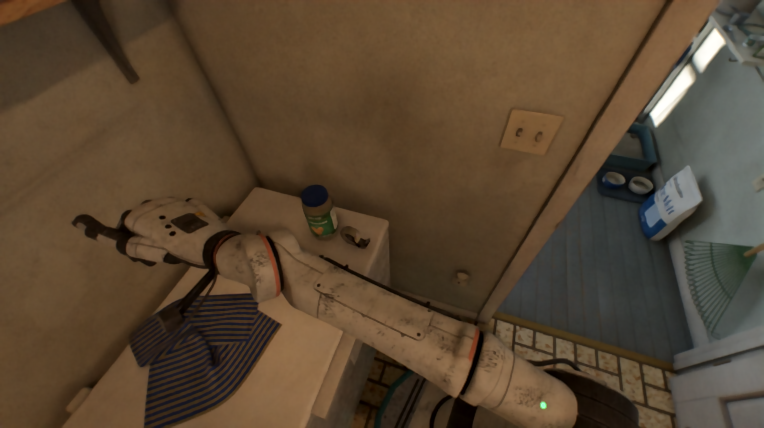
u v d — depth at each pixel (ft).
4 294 2.053
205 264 1.389
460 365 1.006
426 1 1.971
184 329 2.751
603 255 6.266
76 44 2.094
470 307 5.255
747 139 5.194
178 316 1.134
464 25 2.006
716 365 4.308
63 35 2.021
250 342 2.683
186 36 2.795
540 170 2.676
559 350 5.188
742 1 5.359
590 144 2.299
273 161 3.843
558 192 2.734
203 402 2.414
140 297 3.008
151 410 2.390
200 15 2.581
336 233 3.368
